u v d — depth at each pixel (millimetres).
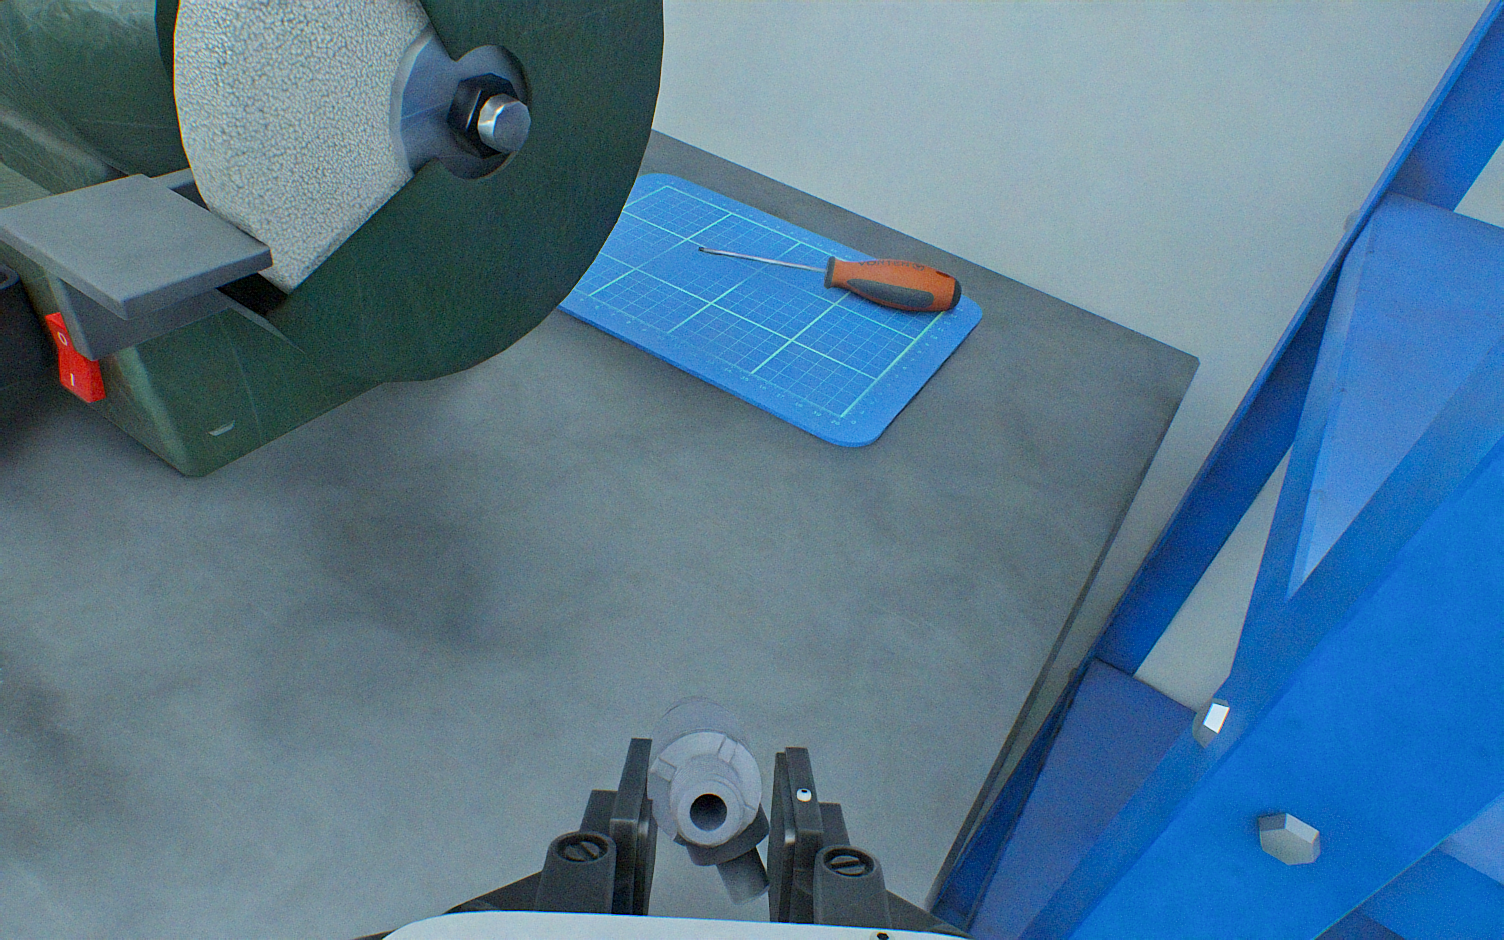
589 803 191
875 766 300
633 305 481
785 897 174
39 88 273
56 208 222
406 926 128
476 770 277
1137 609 649
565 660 312
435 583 328
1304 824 178
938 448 434
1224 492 572
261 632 302
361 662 299
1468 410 148
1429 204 442
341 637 305
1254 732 174
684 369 448
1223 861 194
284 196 239
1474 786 156
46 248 209
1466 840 169
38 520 322
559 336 455
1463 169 432
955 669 336
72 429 357
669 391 435
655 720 300
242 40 212
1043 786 596
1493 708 147
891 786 295
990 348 511
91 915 232
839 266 507
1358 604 152
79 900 234
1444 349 324
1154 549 587
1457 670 148
